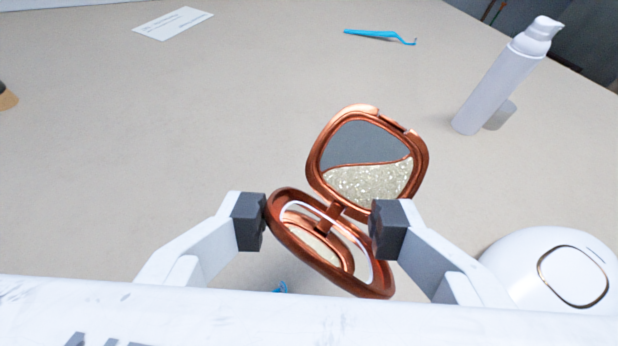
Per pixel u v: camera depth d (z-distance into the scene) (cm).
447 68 49.3
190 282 6.2
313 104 39.8
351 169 13.2
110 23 53.2
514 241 22.9
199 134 34.3
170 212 26.9
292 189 12.7
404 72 47.4
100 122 34.7
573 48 220.9
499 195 30.7
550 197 30.9
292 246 7.9
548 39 26.1
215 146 33.1
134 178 29.3
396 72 47.3
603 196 31.5
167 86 40.7
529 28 26.7
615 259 22.2
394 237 8.3
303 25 57.9
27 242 24.1
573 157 35.6
